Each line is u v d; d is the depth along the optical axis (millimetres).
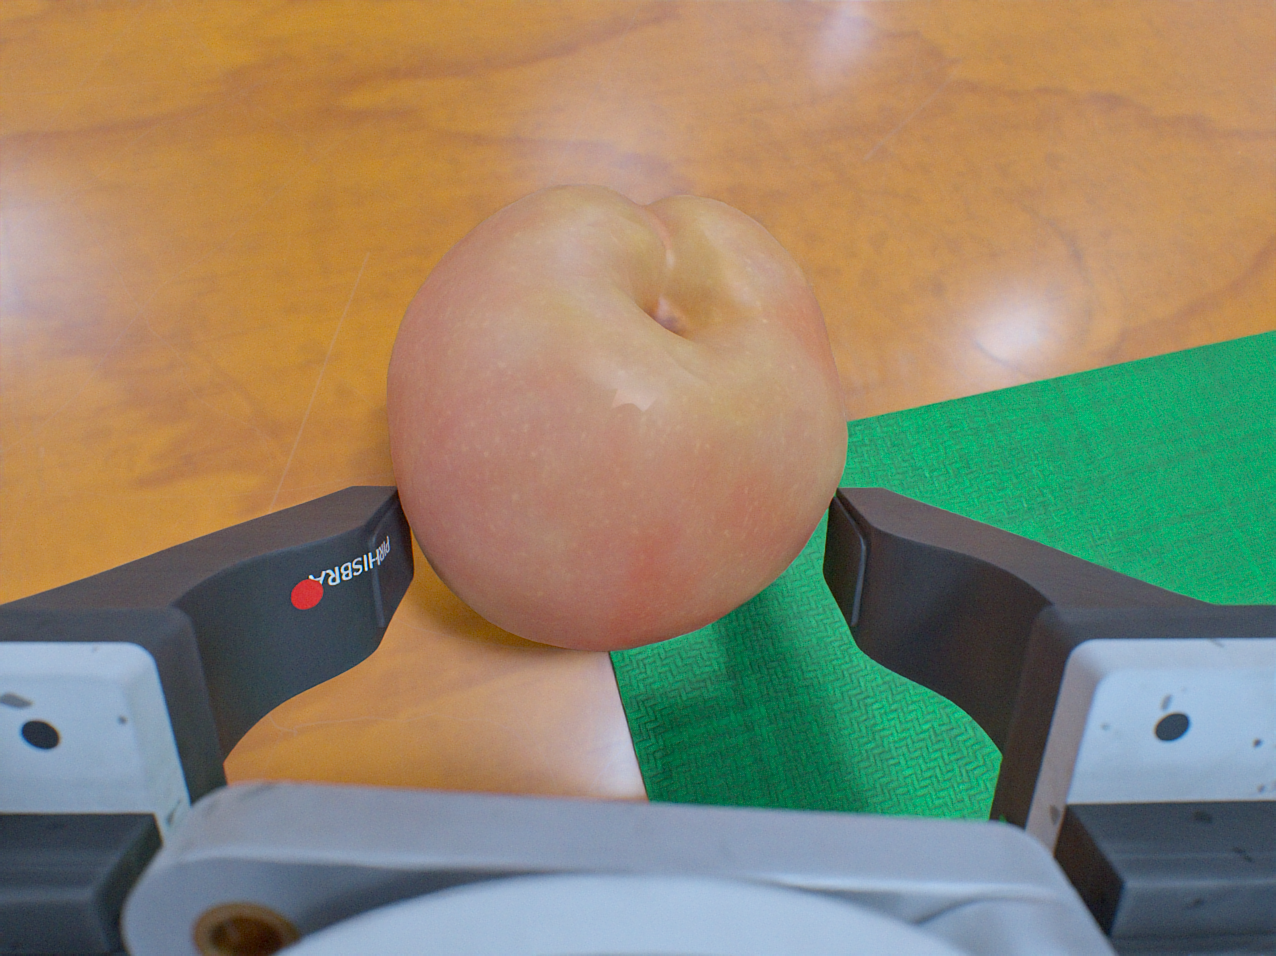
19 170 176
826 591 174
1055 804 64
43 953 54
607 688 160
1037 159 234
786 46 232
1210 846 58
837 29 238
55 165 178
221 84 193
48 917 53
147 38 194
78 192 177
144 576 93
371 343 177
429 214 191
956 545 106
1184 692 59
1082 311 216
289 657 106
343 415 170
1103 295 220
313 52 201
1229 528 198
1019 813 70
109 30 193
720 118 218
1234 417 211
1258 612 67
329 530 109
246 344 172
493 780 150
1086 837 60
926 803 161
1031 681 68
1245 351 220
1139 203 235
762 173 213
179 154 185
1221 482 203
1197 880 56
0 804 59
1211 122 254
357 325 178
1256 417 212
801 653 168
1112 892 57
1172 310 222
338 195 188
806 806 157
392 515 122
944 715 169
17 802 59
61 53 189
